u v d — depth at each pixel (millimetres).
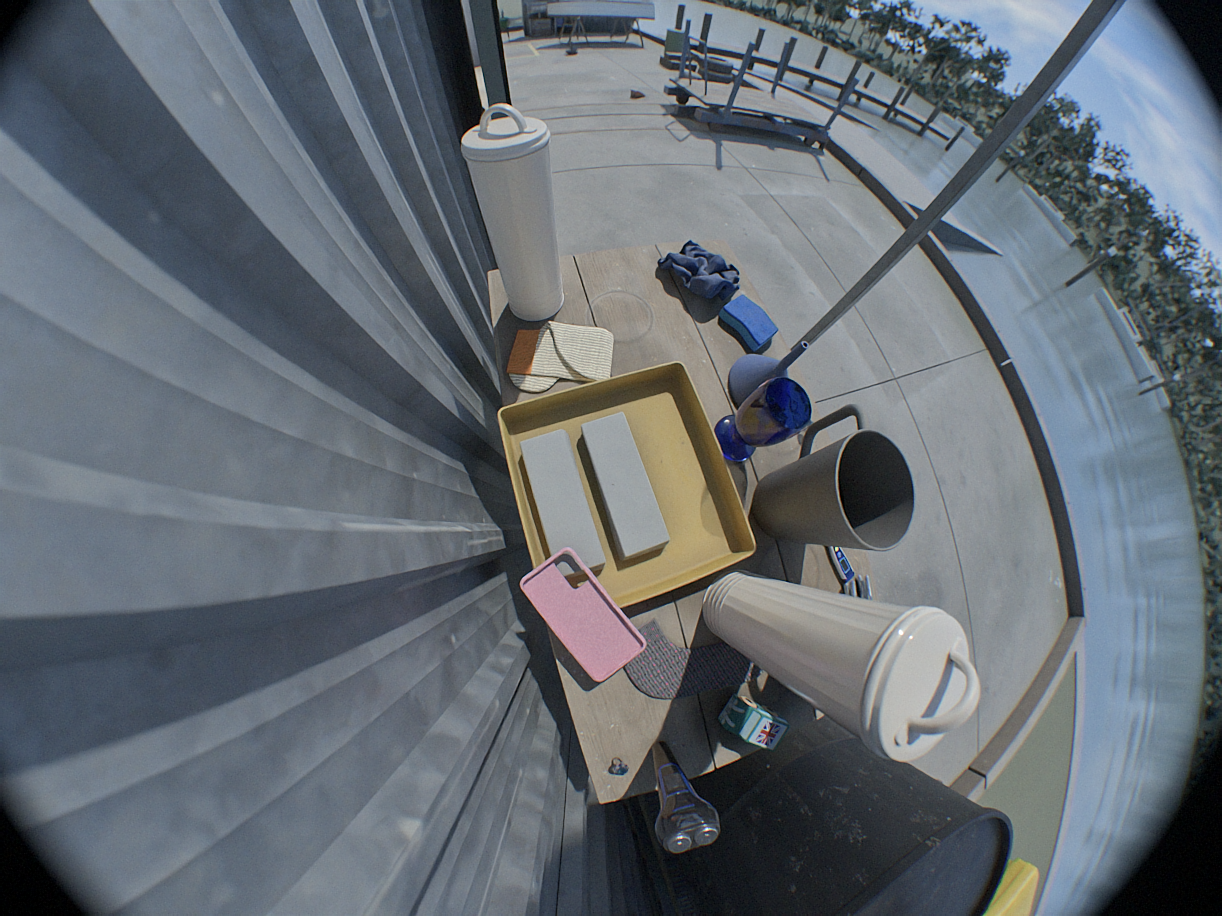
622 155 2179
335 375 200
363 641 155
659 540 378
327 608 134
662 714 328
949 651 101
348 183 215
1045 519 1166
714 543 404
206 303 89
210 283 90
